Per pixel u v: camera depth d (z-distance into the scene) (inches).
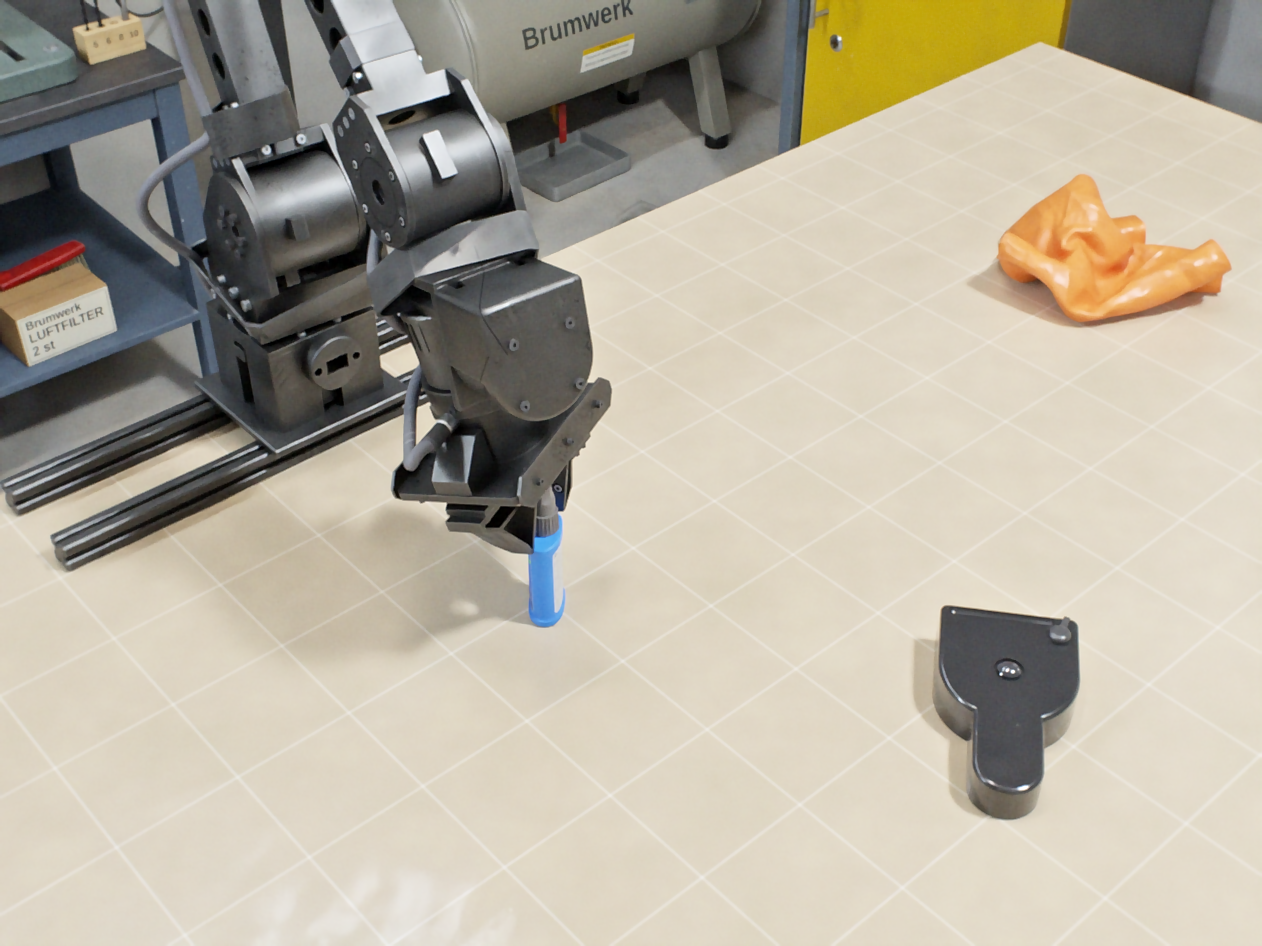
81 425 104.34
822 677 36.71
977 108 60.43
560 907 31.69
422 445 33.52
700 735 35.30
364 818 33.47
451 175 31.49
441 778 34.33
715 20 127.65
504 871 32.39
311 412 42.71
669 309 49.22
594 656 37.26
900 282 50.46
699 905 31.72
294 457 42.82
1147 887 32.05
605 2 119.16
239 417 43.02
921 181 55.81
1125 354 47.22
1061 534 40.71
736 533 40.76
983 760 33.44
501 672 36.85
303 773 34.45
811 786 34.14
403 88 32.20
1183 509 41.50
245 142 38.05
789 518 41.24
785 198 54.84
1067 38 96.10
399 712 35.86
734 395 45.59
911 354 47.23
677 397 45.51
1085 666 36.98
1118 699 36.15
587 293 49.97
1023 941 31.04
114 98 88.50
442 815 33.53
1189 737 35.23
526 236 32.61
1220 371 46.51
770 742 35.13
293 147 38.67
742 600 38.77
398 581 39.34
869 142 58.19
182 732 35.40
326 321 41.64
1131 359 47.01
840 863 32.53
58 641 37.68
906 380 46.17
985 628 36.20
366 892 31.98
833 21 109.22
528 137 137.33
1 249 105.66
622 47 122.02
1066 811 33.59
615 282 50.49
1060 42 95.88
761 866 32.47
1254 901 31.78
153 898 31.87
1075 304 48.16
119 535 40.23
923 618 38.26
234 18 37.97
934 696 35.87
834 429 44.29
